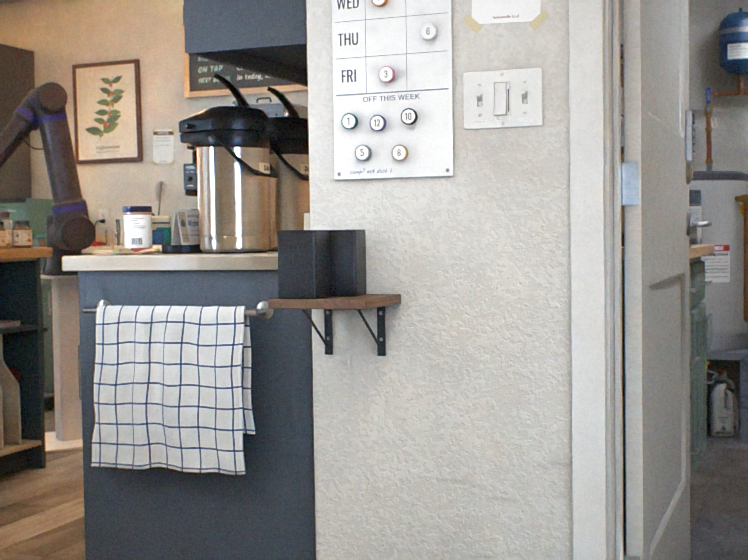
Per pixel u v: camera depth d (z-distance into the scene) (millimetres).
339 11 2385
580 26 2201
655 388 2621
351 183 2402
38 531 3742
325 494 2456
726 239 5223
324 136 2419
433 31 2298
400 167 2353
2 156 5135
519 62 2264
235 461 2482
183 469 2527
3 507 4085
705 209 5194
